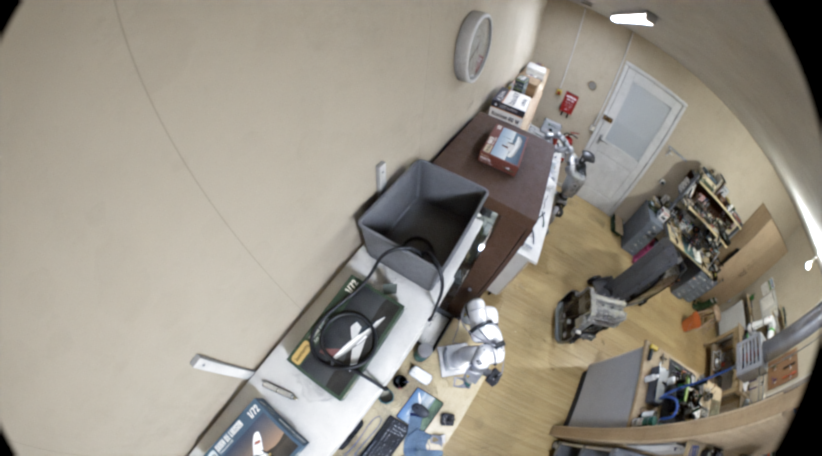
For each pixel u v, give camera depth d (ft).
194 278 0.848
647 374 3.194
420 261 1.568
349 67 1.059
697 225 5.945
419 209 2.398
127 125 0.387
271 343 1.632
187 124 0.573
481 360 2.714
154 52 0.347
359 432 3.445
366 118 1.407
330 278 2.023
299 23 0.696
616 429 2.724
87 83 0.209
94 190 0.355
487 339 2.743
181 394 0.912
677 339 5.667
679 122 4.654
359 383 1.518
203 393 1.092
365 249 2.143
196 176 0.694
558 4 5.119
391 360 1.620
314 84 0.950
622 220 9.083
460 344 4.148
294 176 1.151
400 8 1.058
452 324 4.650
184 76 0.476
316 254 1.668
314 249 1.618
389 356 1.636
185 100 0.524
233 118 0.718
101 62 0.217
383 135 1.668
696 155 4.672
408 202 2.368
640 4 1.301
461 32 1.735
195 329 0.930
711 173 4.017
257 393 1.408
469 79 2.187
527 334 6.740
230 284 1.064
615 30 4.432
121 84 0.309
